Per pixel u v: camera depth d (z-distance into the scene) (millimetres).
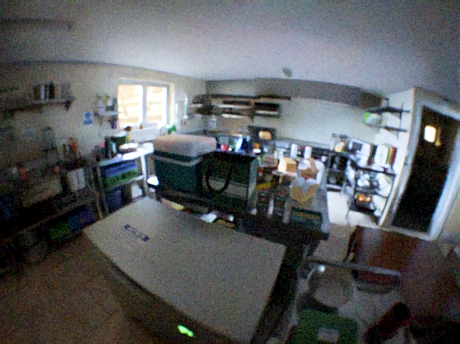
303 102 3741
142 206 1106
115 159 1971
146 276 607
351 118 3362
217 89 4280
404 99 1853
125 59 2002
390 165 2293
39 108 1333
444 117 2597
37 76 1176
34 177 1202
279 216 1012
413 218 2384
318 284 542
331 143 3536
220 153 1206
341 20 844
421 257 962
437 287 619
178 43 1644
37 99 1180
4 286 632
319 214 989
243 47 1776
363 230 1462
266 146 4163
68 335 652
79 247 1579
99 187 1983
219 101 4631
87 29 918
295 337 327
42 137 1459
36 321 586
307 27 1087
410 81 1457
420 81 1298
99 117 2176
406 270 890
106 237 776
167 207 1127
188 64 2619
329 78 2653
